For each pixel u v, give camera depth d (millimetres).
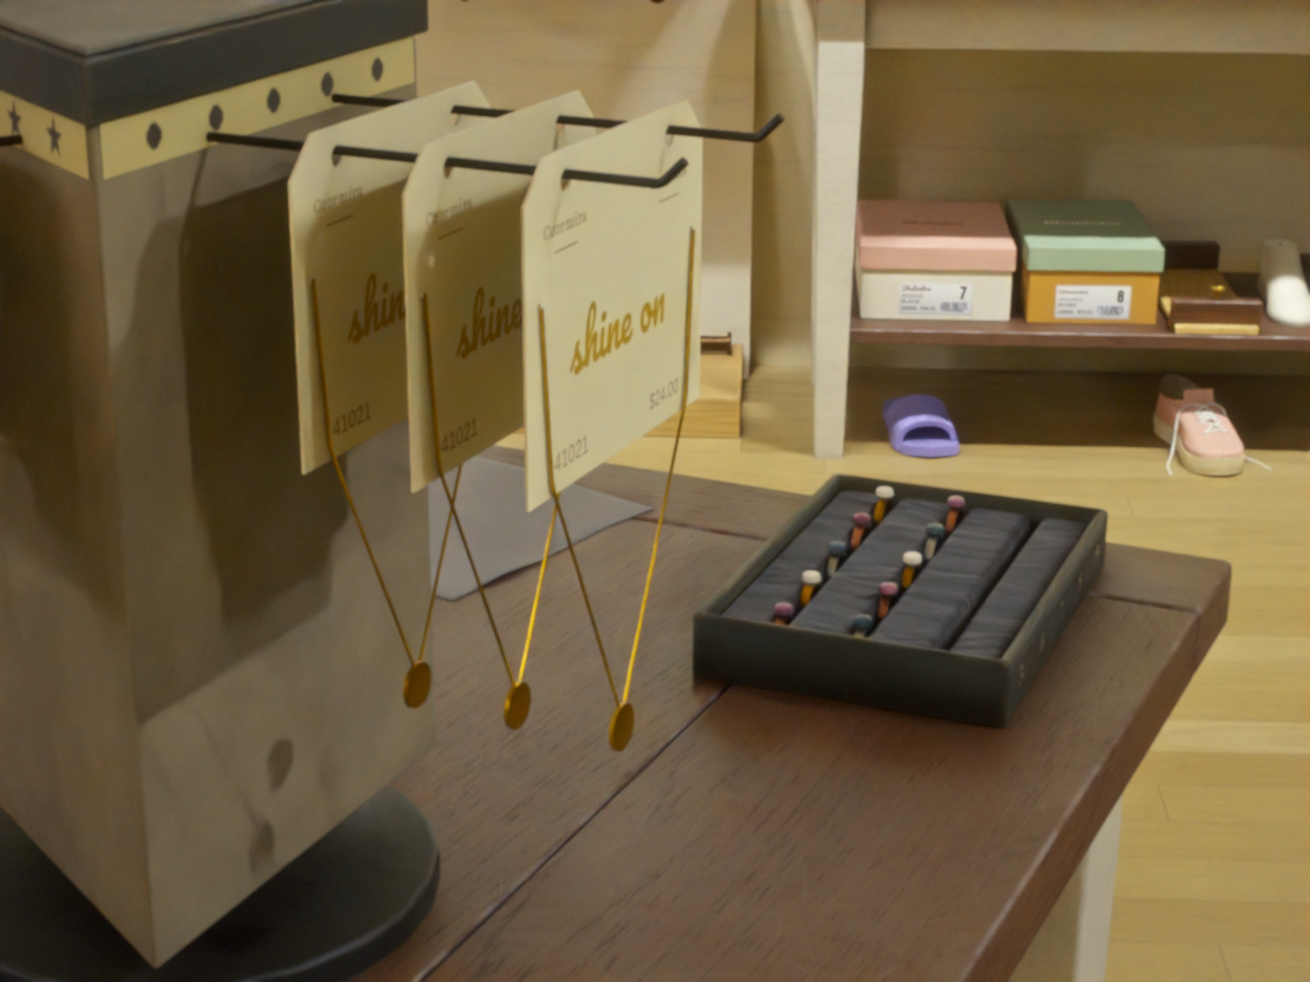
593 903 851
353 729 847
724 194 3855
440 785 937
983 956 825
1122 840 2448
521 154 722
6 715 831
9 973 785
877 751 968
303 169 682
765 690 1023
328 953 795
